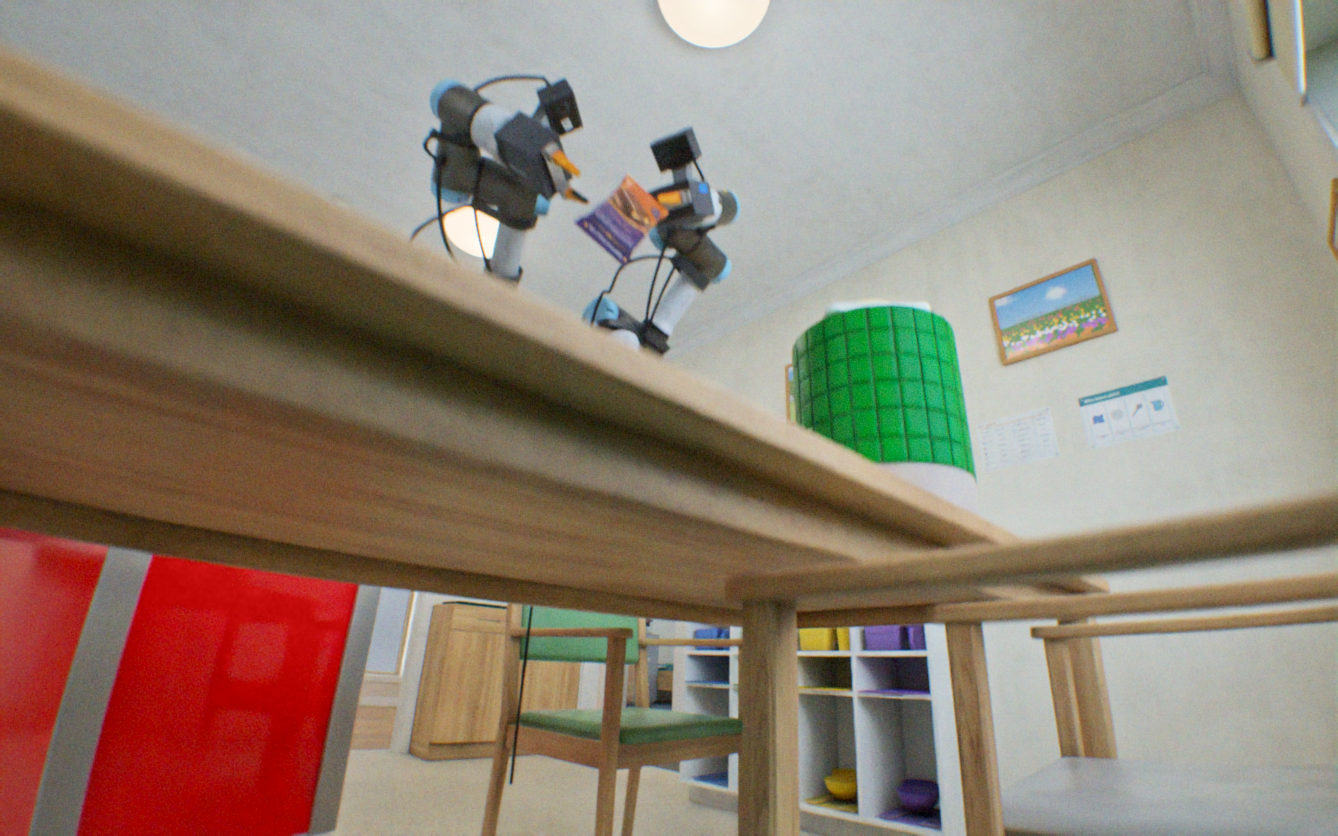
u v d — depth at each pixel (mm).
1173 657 1694
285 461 471
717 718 1539
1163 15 1845
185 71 2138
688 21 1924
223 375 225
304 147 2530
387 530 728
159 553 756
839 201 2790
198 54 2073
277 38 2035
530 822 2038
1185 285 1968
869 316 780
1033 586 919
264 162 2606
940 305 2699
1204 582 1694
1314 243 1705
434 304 249
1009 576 328
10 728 949
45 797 832
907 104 2273
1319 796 494
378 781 2475
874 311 781
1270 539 243
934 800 1861
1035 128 2335
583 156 2583
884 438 711
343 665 1442
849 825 1975
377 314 257
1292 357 1680
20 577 1141
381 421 268
